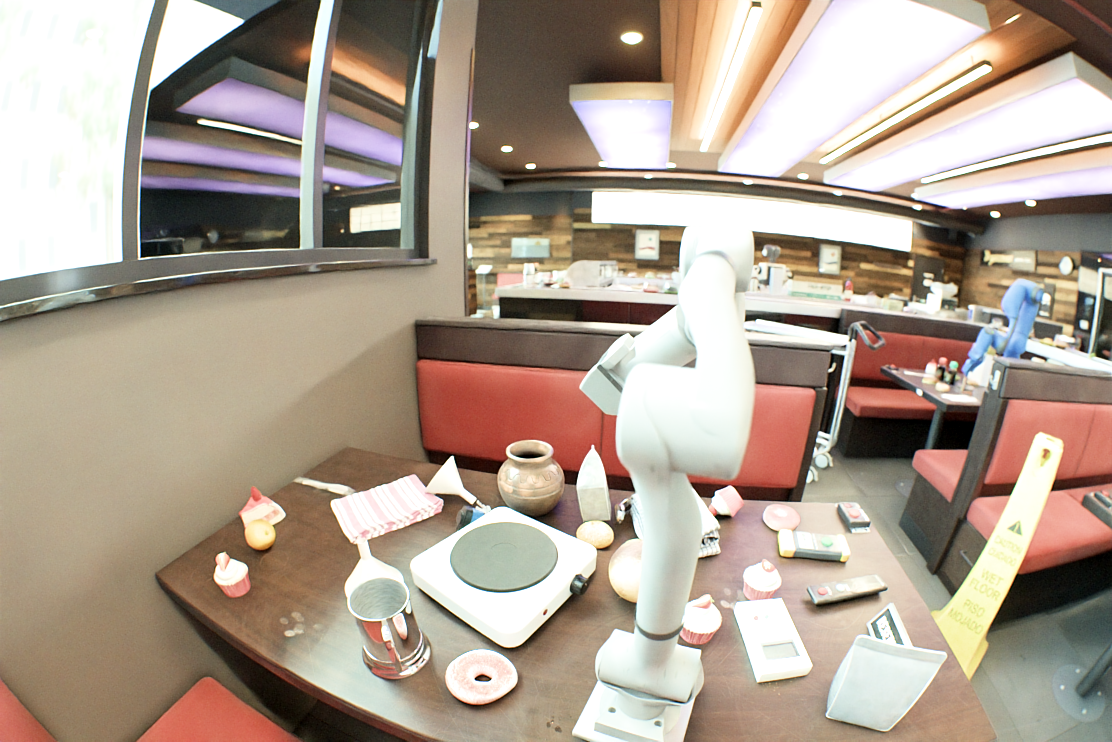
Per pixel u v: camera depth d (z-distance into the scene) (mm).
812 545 712
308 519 783
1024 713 527
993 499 1174
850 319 2755
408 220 1508
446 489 888
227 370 730
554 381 1421
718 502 861
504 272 9860
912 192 5377
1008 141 1937
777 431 1297
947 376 1899
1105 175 1462
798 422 1278
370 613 502
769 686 439
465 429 1536
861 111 2455
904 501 1998
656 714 385
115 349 458
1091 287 3049
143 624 437
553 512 901
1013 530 771
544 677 482
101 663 309
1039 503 704
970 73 1499
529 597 578
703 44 2380
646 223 7806
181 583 500
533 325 1421
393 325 1383
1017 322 1455
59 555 299
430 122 1439
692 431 218
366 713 386
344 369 1143
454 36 1452
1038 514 701
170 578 500
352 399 1187
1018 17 885
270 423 863
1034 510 716
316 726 798
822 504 893
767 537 789
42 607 232
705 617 531
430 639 531
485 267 9793
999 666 765
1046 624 814
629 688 398
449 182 1654
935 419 1960
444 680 460
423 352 1536
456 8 1407
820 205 7048
